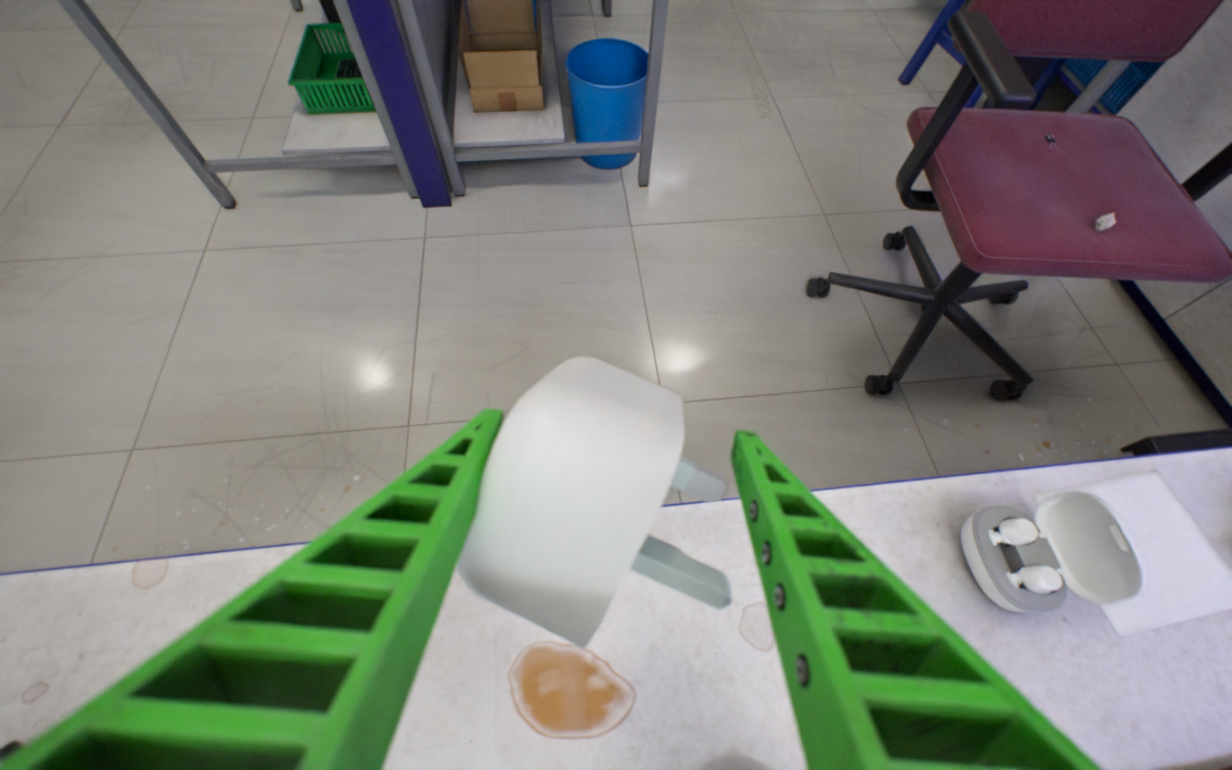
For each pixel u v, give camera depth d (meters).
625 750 0.272
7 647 0.287
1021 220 0.856
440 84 1.534
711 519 0.334
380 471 1.130
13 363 1.234
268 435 1.164
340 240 1.458
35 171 1.556
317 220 1.493
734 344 1.325
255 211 1.502
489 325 1.331
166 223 1.469
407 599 0.066
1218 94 1.178
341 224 1.488
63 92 1.746
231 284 1.370
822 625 0.067
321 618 0.070
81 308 1.317
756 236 1.515
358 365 1.260
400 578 0.069
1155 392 1.292
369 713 0.056
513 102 1.485
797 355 1.314
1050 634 0.306
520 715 0.278
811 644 0.067
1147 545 0.334
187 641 0.058
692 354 1.306
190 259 1.407
